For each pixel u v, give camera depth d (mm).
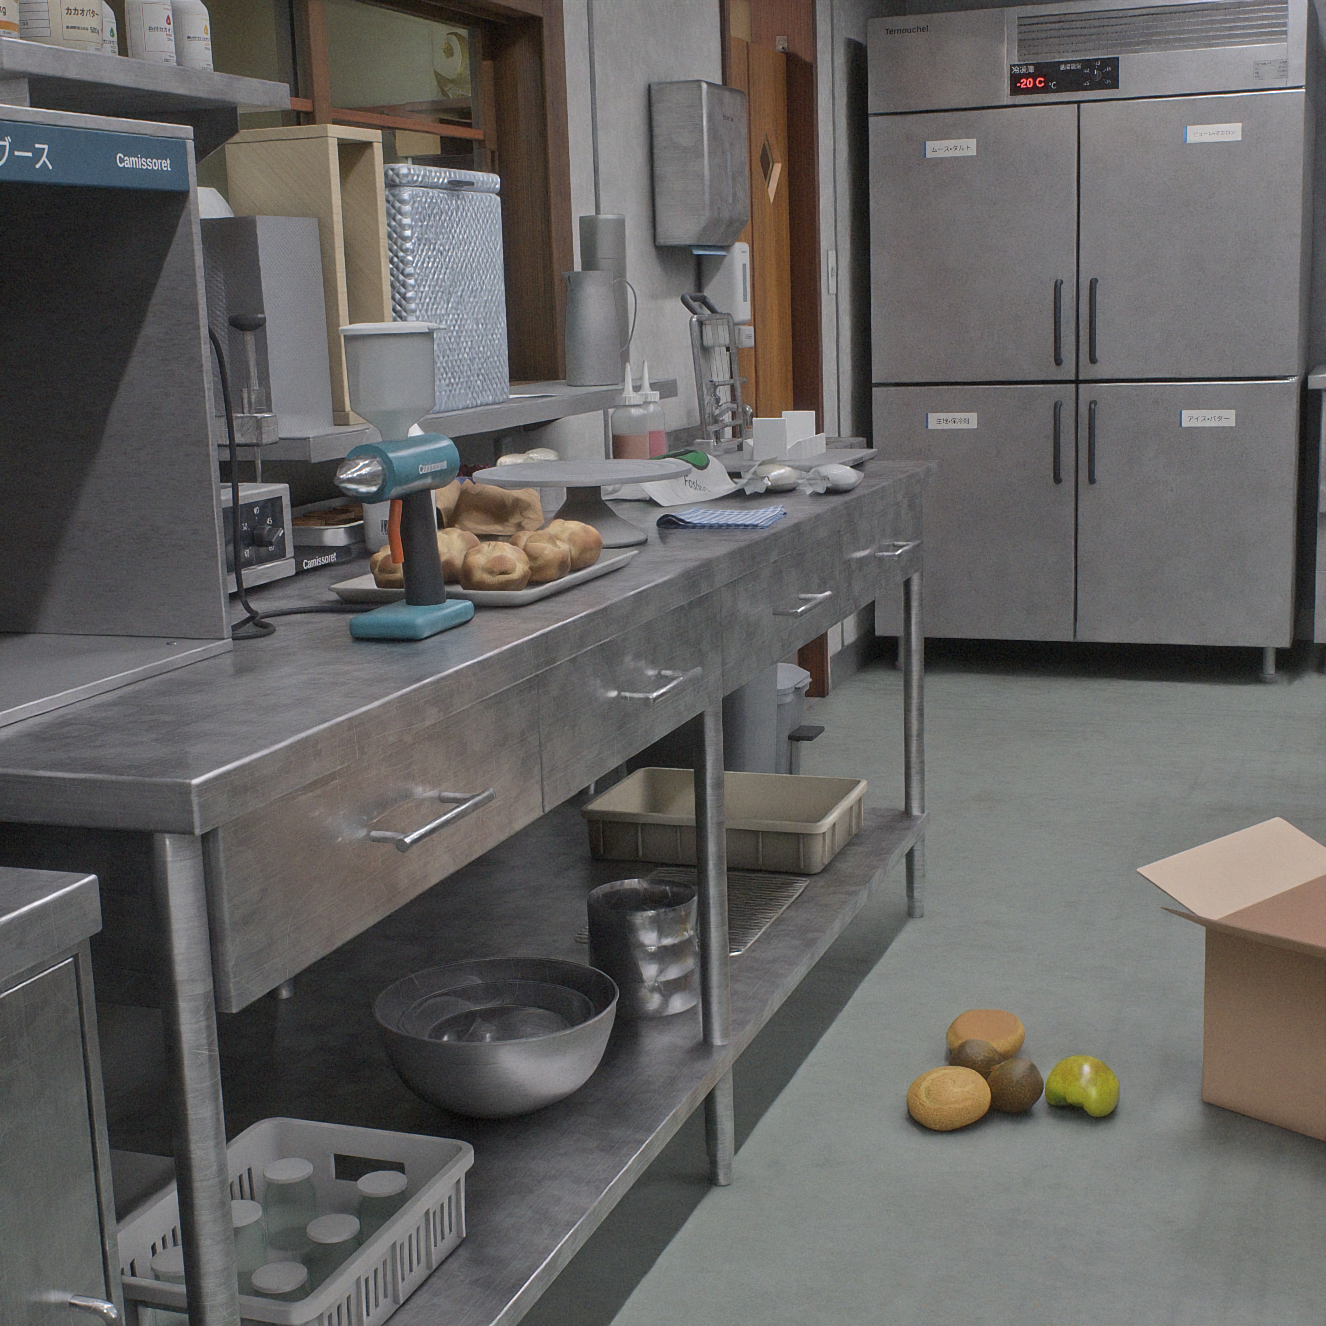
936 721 5269
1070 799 4437
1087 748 4910
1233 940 2714
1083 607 5672
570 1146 2254
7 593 1881
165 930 1377
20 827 1450
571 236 3779
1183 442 5487
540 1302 2303
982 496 5710
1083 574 5653
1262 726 5082
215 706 1568
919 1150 2671
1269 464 5419
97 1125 1320
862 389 5947
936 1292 2295
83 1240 1313
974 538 5742
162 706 1575
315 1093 2430
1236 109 5273
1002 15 5434
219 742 1438
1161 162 5365
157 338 1770
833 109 5524
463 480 2599
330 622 1959
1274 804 4337
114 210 1759
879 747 4996
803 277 5404
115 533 1825
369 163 2642
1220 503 5484
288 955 1491
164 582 1817
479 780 1799
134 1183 2156
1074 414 5576
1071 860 3973
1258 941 2675
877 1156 2657
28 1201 1258
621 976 2641
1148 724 5149
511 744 1863
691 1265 2378
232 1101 2414
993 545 5727
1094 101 5454
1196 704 5367
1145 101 5349
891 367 5729
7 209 1798
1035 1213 2480
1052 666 5959
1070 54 5397
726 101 4240
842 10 5586
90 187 1763
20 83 1912
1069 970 3344
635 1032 2594
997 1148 2669
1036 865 3948
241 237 2422
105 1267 1340
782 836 3263
